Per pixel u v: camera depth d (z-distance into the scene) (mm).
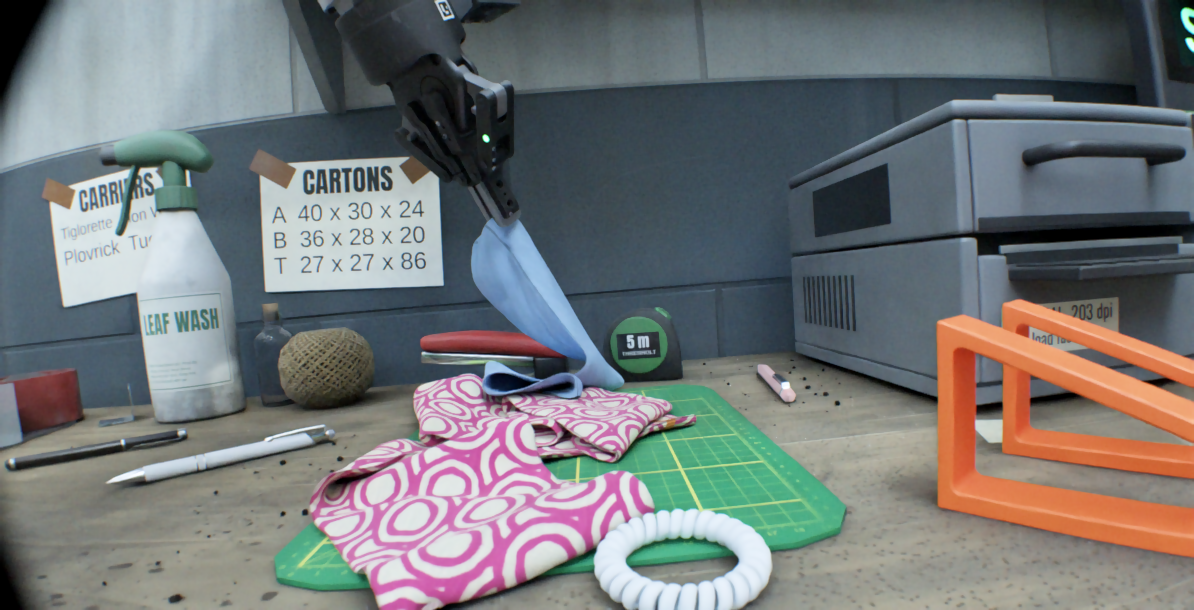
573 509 193
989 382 324
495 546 179
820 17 624
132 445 391
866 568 174
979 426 304
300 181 604
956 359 204
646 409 336
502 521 189
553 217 626
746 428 336
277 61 593
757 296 647
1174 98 485
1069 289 324
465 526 203
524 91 612
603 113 619
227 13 584
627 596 158
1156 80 486
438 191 614
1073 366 176
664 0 613
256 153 600
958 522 197
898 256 384
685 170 630
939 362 205
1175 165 324
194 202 504
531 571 179
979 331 199
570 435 339
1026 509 185
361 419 458
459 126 385
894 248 388
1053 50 643
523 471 255
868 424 332
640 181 628
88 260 595
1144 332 331
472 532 185
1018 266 317
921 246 356
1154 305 330
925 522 200
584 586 179
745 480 252
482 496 242
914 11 629
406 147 433
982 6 633
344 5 339
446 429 325
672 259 637
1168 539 151
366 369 527
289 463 341
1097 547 164
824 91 631
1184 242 346
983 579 158
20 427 455
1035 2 636
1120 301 328
